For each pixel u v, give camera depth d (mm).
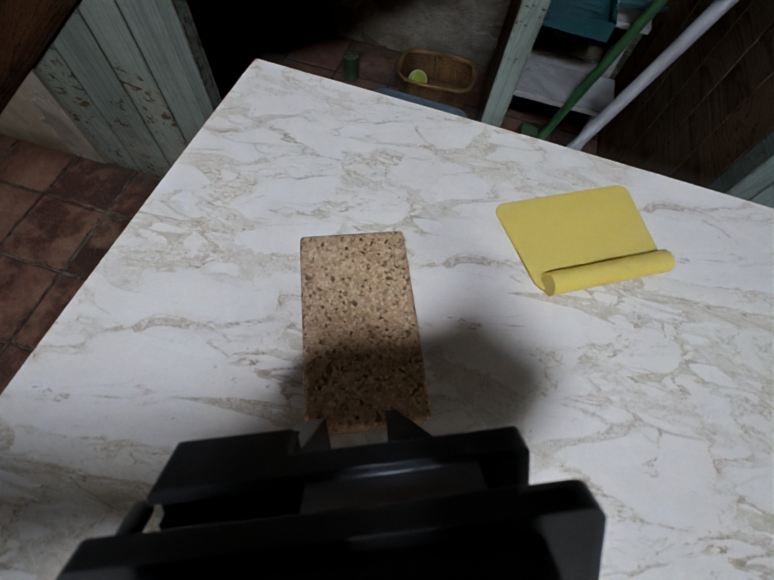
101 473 201
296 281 254
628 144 1121
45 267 1049
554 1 1100
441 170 303
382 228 276
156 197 275
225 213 273
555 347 247
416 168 302
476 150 314
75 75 901
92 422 211
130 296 243
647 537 204
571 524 76
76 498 195
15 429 206
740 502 214
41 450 203
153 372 224
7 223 1094
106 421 211
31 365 221
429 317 250
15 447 203
